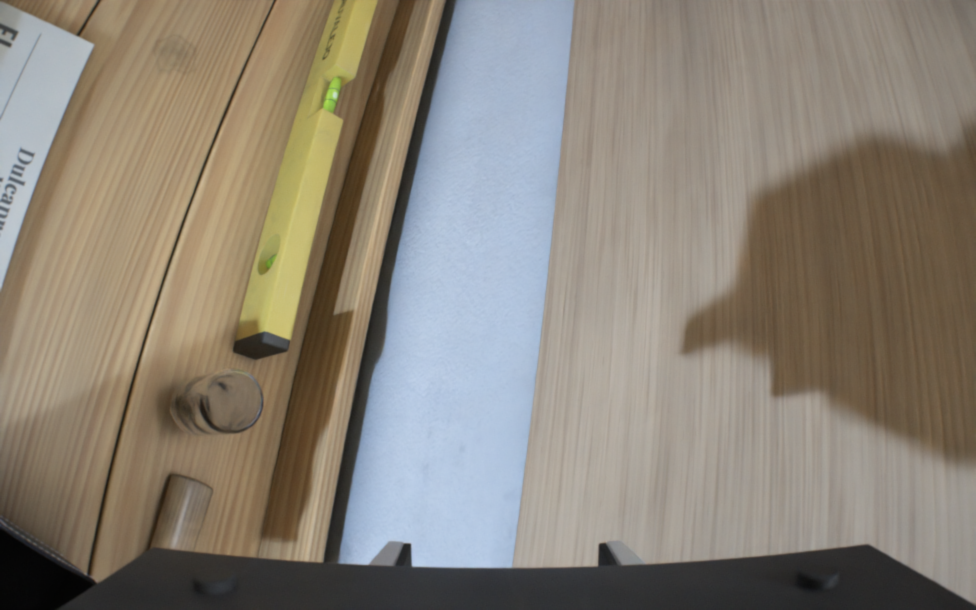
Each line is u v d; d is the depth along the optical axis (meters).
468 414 0.416
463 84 0.576
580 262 0.375
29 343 0.385
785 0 0.332
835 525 0.226
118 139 0.452
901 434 0.221
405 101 0.576
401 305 0.513
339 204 0.588
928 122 0.251
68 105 0.425
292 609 0.078
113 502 0.408
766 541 0.244
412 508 0.420
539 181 0.451
